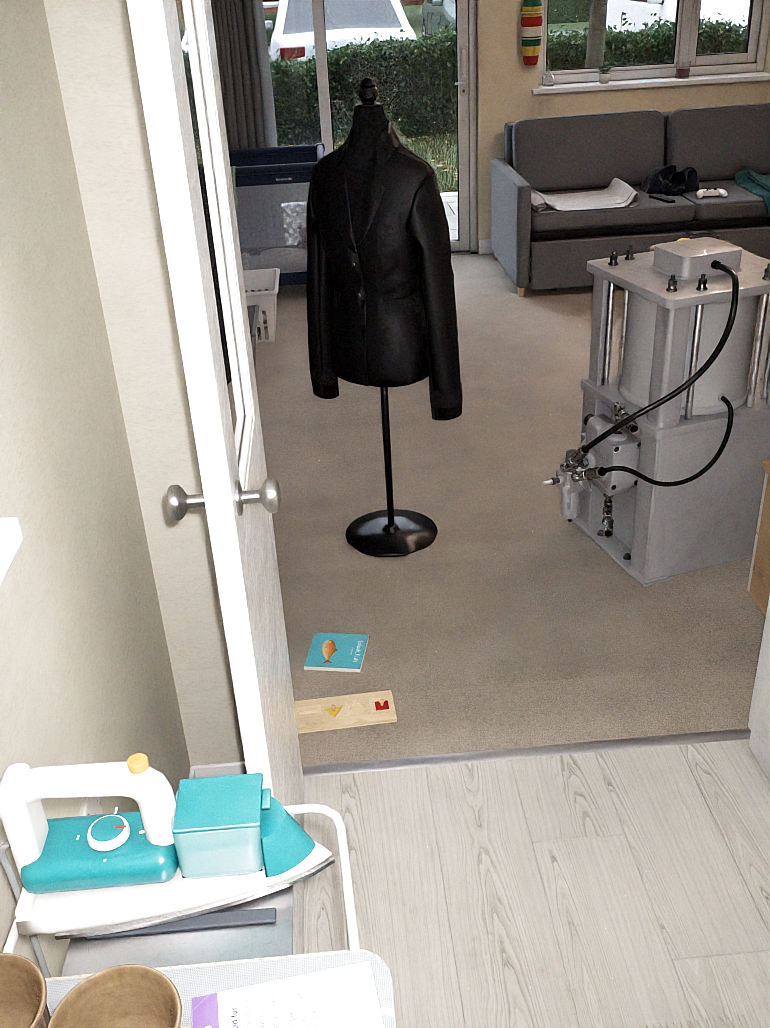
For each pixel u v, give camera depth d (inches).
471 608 109.87
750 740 87.67
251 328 179.96
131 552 68.23
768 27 227.73
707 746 88.99
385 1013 30.67
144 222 62.71
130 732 63.91
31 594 46.33
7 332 45.77
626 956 70.72
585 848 79.47
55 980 32.28
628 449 108.35
